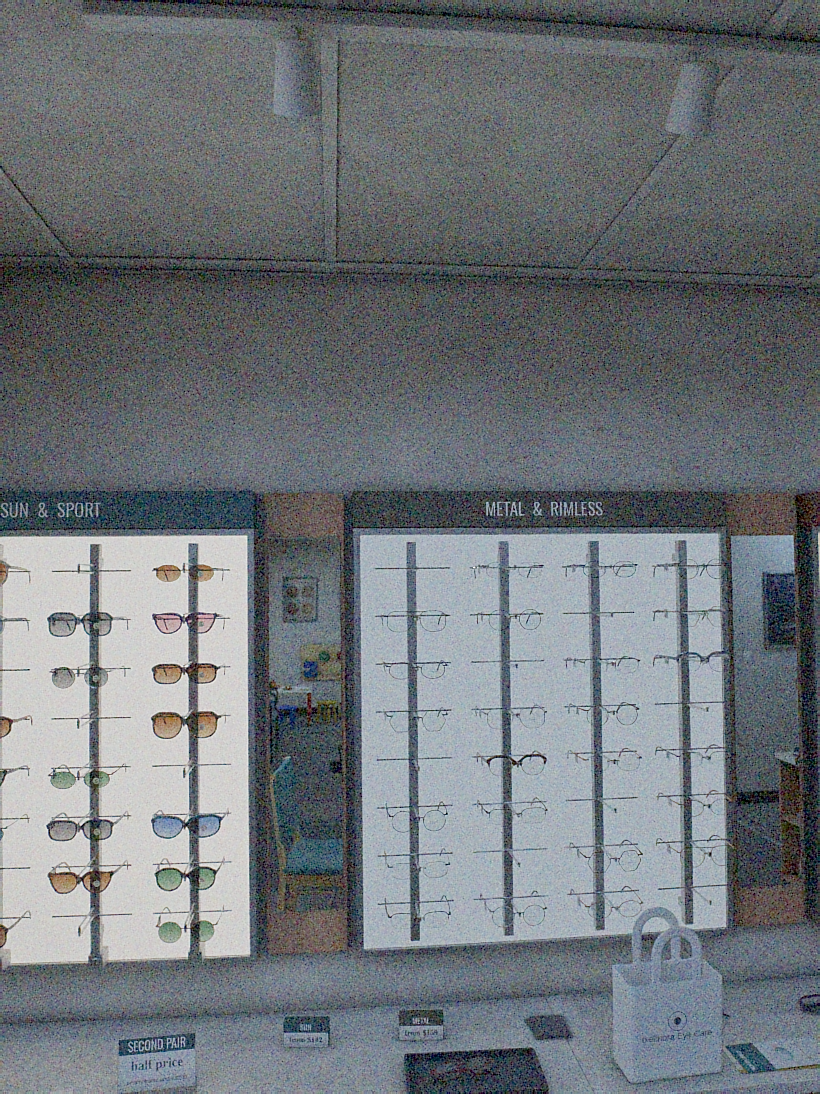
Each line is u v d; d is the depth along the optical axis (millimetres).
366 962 1962
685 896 1931
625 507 2000
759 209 1680
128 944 1851
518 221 1737
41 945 1832
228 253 1889
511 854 1853
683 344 2112
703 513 2019
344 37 1097
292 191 1592
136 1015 1905
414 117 1338
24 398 1946
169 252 1877
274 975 1940
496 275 2048
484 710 1955
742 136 1398
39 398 1949
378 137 1398
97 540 1886
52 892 1840
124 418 1966
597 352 2089
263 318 2010
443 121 1351
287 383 2008
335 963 1955
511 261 1957
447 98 1285
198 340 1992
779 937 2065
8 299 1952
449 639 1955
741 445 2115
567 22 1106
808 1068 1662
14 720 1726
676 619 1980
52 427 1949
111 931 1849
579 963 2012
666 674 2003
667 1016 1644
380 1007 1952
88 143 1399
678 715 1970
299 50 1041
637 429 2090
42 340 1956
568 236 1816
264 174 1522
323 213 1690
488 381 2057
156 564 1897
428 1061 1713
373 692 1932
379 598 1943
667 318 2111
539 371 2072
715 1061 1656
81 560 1881
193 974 1922
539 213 1700
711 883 1990
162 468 1970
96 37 1122
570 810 1964
